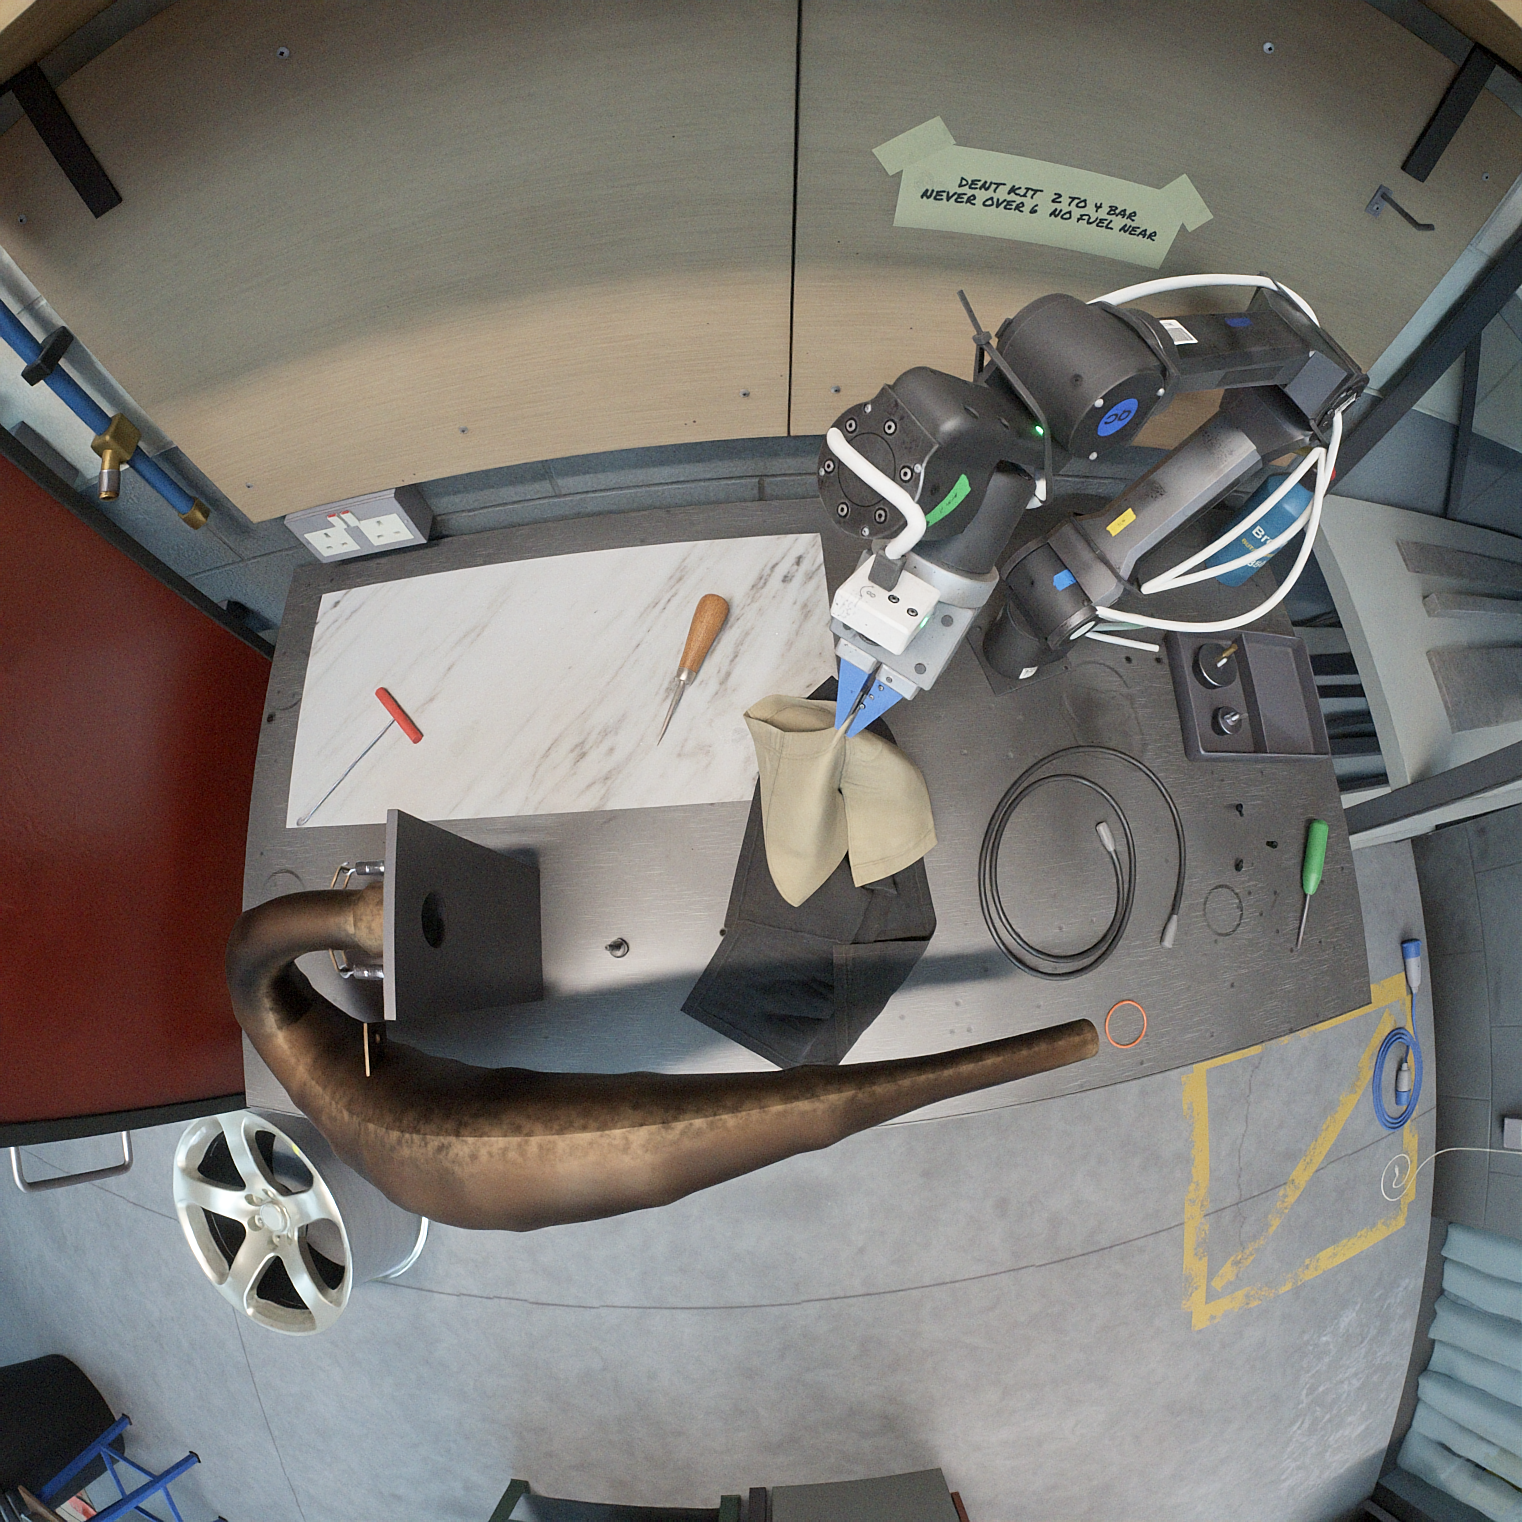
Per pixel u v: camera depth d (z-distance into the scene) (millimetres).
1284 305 289
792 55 248
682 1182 293
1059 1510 949
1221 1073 1318
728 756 622
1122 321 237
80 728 415
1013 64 244
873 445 250
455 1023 549
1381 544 641
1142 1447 1001
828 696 639
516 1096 315
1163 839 602
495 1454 1012
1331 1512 776
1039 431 265
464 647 655
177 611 553
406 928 342
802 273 413
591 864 594
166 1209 1141
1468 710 564
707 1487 1011
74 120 127
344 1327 1099
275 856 590
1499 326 346
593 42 226
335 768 616
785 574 679
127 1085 407
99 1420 742
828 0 212
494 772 617
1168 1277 1167
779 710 579
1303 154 252
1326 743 604
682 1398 1100
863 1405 1096
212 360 365
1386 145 215
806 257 399
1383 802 586
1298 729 634
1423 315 377
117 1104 387
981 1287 1188
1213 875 591
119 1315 985
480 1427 1038
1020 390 247
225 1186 940
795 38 236
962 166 321
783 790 485
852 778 504
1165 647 663
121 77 123
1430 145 193
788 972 567
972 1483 1003
